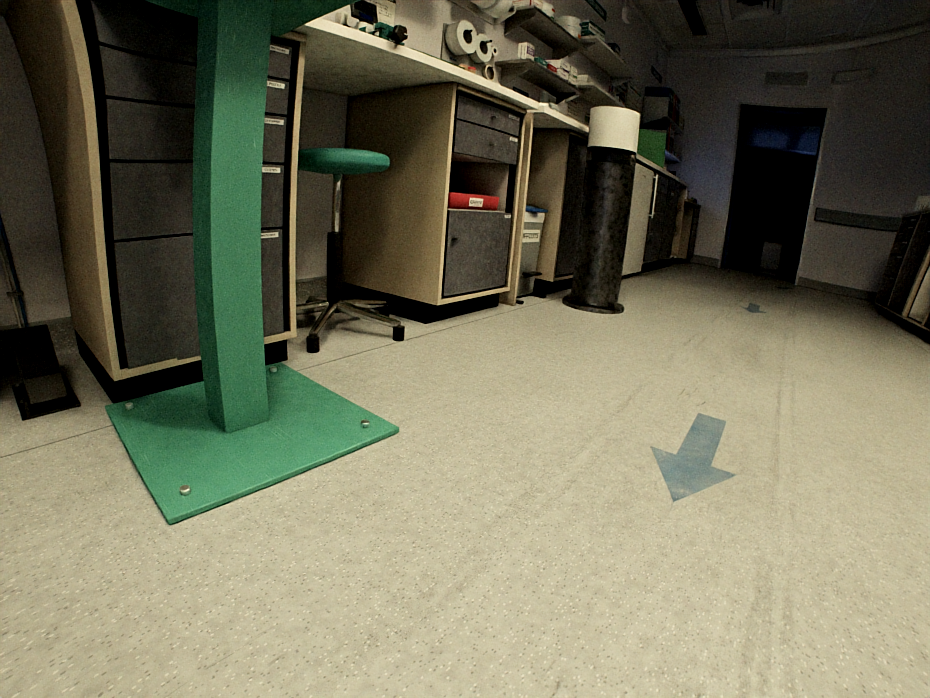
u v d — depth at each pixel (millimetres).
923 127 3783
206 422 871
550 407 1121
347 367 1267
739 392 1298
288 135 1055
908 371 1675
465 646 472
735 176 5102
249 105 703
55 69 753
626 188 2026
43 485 617
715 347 1767
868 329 2582
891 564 592
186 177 870
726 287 3638
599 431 1015
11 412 812
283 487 728
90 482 644
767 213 7302
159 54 744
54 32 694
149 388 960
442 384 1208
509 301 2154
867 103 3968
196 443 792
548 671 441
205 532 594
